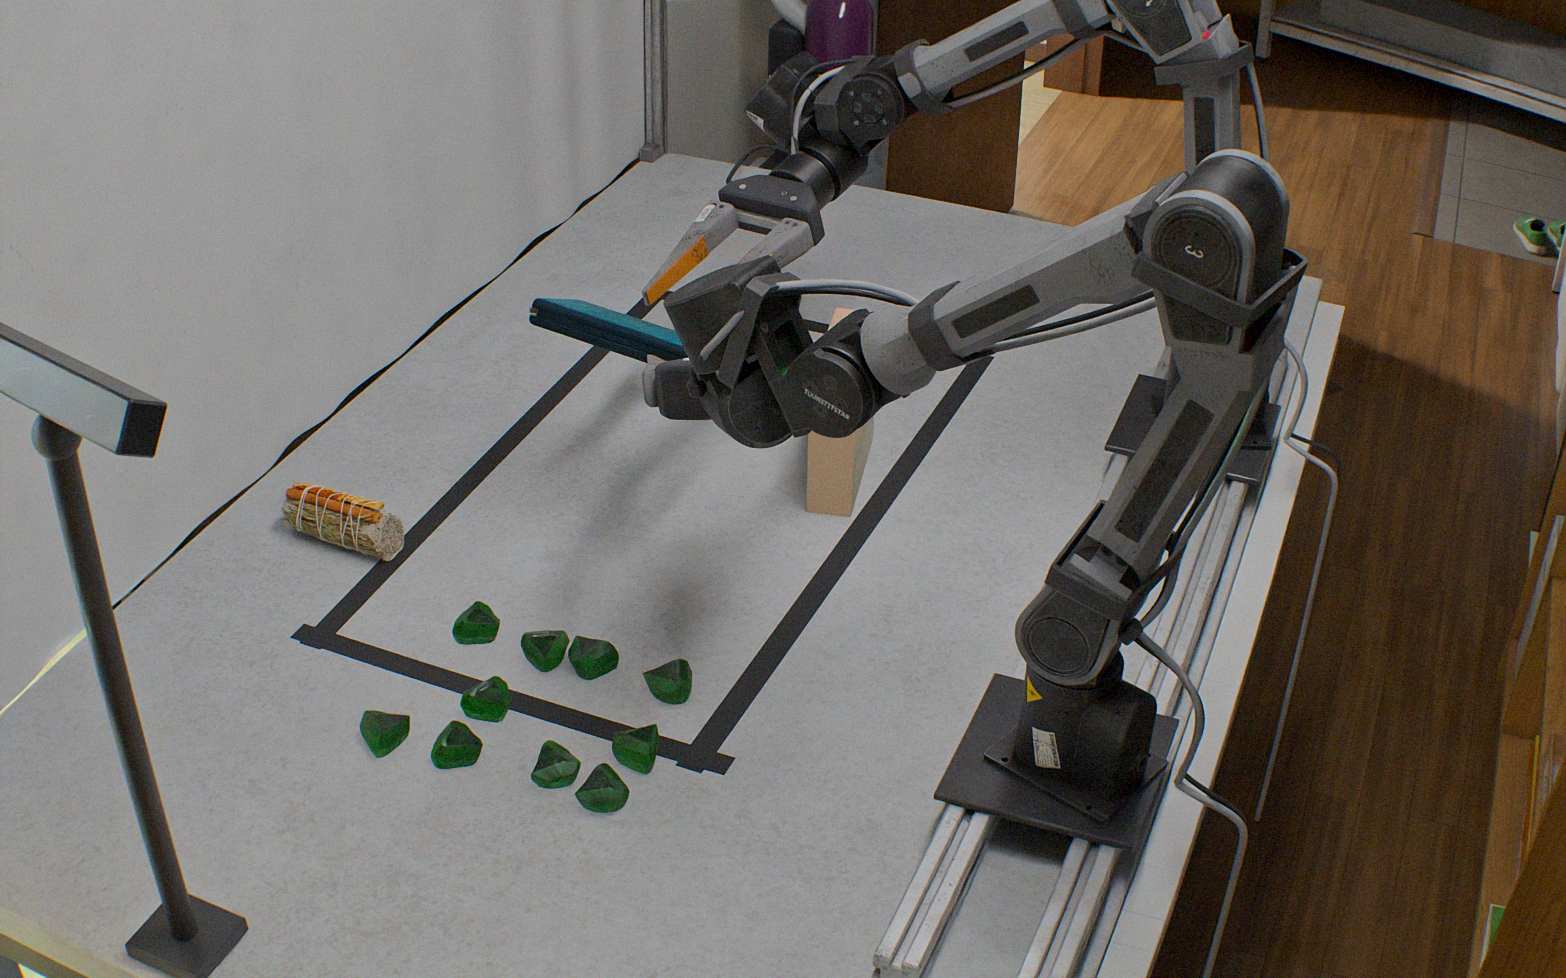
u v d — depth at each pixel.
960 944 1.101
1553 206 4.195
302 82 1.465
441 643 1.349
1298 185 4.209
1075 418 1.641
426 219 1.717
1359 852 2.309
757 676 1.323
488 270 1.849
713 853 1.168
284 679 1.307
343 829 1.175
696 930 1.109
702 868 1.156
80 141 1.215
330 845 1.162
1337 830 2.347
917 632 1.371
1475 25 4.633
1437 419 3.282
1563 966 1.837
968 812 1.167
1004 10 1.452
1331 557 2.894
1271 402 1.617
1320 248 3.908
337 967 1.070
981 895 1.137
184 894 1.050
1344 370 3.433
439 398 1.654
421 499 1.513
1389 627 2.732
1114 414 1.648
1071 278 0.995
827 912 1.124
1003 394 1.675
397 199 1.653
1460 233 4.019
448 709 1.284
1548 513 2.441
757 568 1.438
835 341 1.110
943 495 1.530
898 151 3.101
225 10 1.339
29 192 1.177
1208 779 1.234
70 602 1.326
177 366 1.399
